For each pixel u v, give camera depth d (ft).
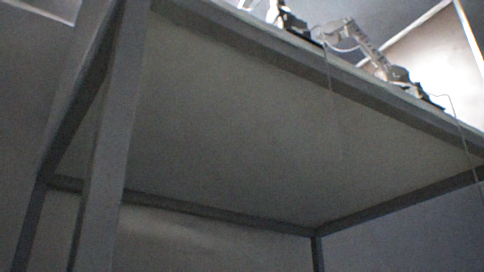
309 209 7.005
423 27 7.246
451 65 6.539
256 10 10.640
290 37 3.387
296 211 7.090
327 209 7.011
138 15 2.573
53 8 7.317
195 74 3.756
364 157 5.274
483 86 5.975
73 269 1.727
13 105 6.158
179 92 4.000
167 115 4.364
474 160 5.373
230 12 3.103
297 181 5.942
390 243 10.187
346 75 3.695
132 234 6.386
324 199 6.590
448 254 11.553
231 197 6.484
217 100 4.125
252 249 7.619
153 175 5.722
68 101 4.122
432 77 6.791
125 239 6.287
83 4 6.263
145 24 2.573
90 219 1.856
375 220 10.229
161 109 4.262
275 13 3.917
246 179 5.866
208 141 4.872
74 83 3.892
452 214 12.682
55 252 5.633
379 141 4.901
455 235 12.238
